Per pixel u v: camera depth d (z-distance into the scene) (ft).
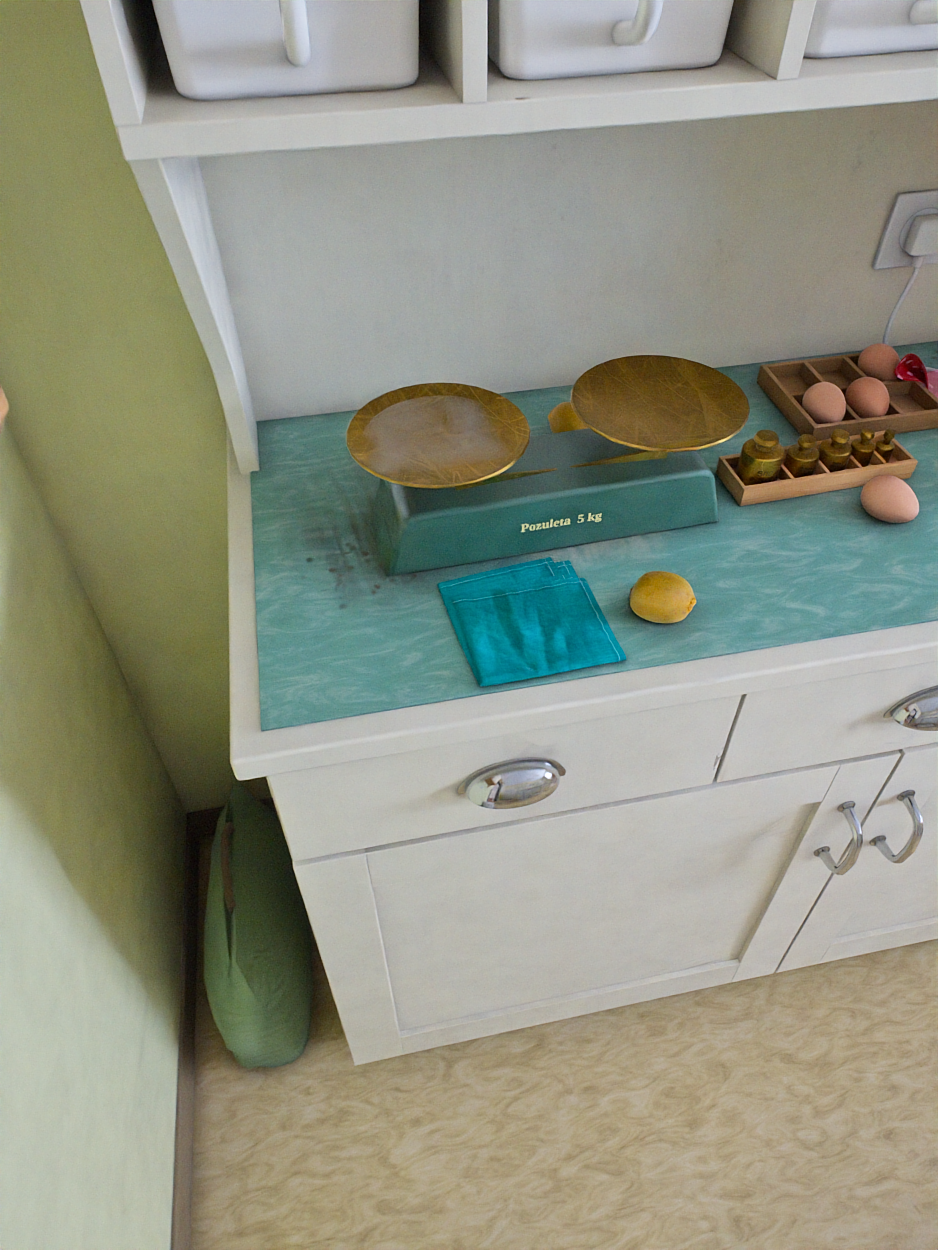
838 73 1.955
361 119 1.808
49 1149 2.635
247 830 4.270
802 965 4.396
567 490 2.615
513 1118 4.197
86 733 3.524
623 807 2.918
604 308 3.273
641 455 2.591
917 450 3.136
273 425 3.276
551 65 1.915
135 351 3.097
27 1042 2.588
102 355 3.084
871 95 1.988
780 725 2.753
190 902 4.778
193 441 3.393
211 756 4.770
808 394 3.174
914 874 3.915
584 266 3.140
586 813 2.895
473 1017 4.032
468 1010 3.981
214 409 3.316
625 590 2.637
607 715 2.408
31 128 2.572
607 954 3.852
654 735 2.646
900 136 3.048
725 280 3.295
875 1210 3.941
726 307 3.377
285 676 2.404
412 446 2.515
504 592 2.612
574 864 3.189
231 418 2.872
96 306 2.962
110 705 3.908
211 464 3.481
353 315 3.091
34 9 2.386
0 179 2.647
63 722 3.280
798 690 2.633
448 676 2.400
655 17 1.743
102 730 3.738
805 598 2.608
